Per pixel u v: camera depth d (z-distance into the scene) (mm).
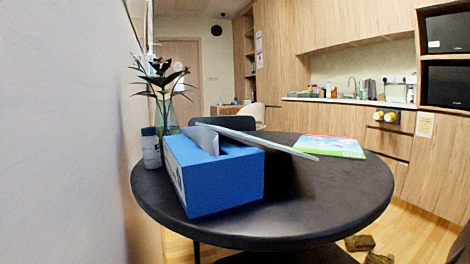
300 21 2319
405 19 1058
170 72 3823
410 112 1055
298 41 2450
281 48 2483
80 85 215
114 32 391
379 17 1285
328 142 589
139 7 810
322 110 1955
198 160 242
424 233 856
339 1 1649
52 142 142
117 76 441
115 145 388
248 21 3495
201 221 235
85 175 213
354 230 207
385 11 1208
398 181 1185
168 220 242
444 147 825
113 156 362
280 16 2375
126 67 567
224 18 3829
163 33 3516
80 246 157
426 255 687
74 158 187
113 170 349
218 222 233
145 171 410
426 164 959
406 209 1137
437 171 876
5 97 78
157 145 423
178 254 1006
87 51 233
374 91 1618
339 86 2269
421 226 929
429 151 935
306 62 2680
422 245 770
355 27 1568
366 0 1347
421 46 900
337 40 1831
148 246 560
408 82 1176
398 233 943
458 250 164
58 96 156
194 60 3946
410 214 1088
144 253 473
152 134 411
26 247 78
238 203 270
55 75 148
